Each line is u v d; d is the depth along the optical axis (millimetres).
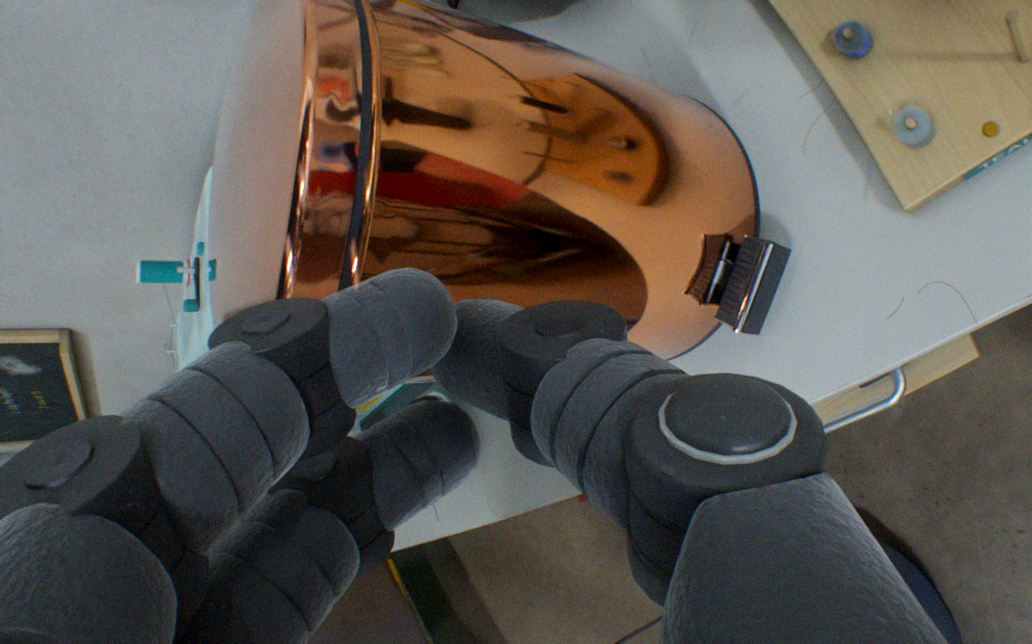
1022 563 719
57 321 1205
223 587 76
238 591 77
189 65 736
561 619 1590
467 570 1984
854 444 963
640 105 298
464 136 218
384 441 111
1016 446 736
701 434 69
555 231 252
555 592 1612
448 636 2106
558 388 95
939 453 835
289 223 184
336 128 185
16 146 725
